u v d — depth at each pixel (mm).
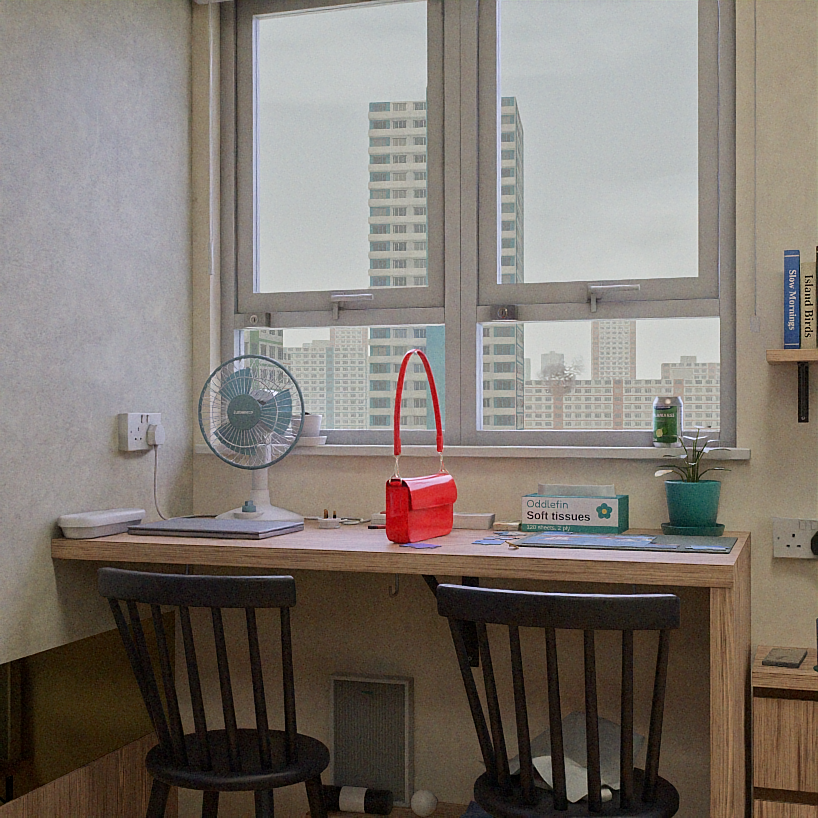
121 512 2608
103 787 2779
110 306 2728
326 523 2714
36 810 2539
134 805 2907
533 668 2806
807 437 2609
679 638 2698
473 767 2853
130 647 2389
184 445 3049
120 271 2767
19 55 2415
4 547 2369
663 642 2008
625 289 2752
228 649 3061
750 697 2630
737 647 2174
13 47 2397
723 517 2666
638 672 2727
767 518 2636
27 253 2439
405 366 2448
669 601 1982
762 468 2639
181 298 3035
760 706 2387
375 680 2861
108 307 2720
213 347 3091
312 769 2371
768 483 2635
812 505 2606
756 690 2424
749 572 2593
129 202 2804
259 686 2280
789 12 2618
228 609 3060
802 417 2606
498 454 2800
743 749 2360
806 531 2584
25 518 2432
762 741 2386
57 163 2537
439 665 2880
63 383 2556
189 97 3075
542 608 2003
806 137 2607
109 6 2725
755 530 2644
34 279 2461
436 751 2883
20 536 2417
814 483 2604
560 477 2784
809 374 2607
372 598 2934
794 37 2615
